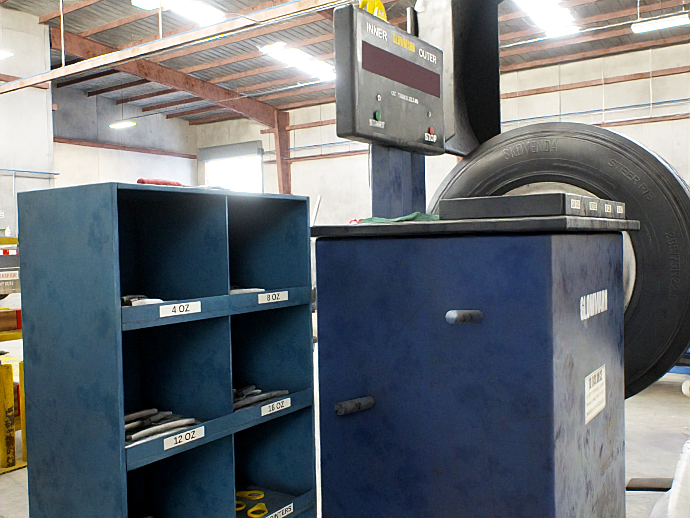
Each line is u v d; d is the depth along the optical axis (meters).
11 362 5.137
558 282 1.368
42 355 1.259
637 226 1.865
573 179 2.195
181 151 33.804
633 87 22.608
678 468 0.818
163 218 1.464
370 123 1.746
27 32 20.657
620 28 20.913
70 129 28.598
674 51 21.859
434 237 1.470
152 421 1.342
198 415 1.425
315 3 8.382
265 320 1.664
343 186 29.525
